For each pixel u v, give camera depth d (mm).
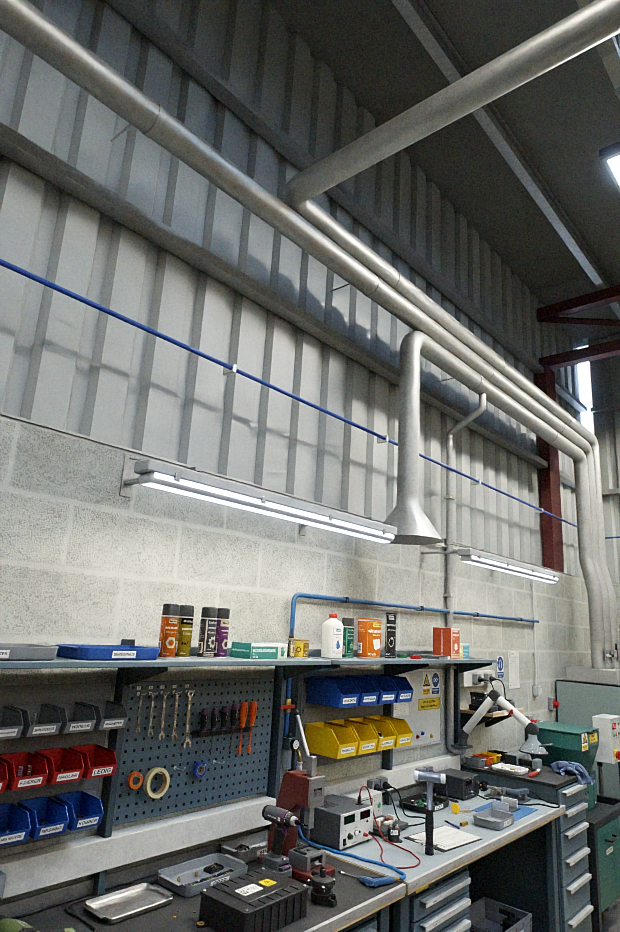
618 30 2061
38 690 2109
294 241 3060
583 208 5483
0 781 1834
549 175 5117
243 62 3554
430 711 3954
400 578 3913
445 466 4412
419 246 4932
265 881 2102
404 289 3721
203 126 3239
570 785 3879
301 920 2033
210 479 2217
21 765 2024
